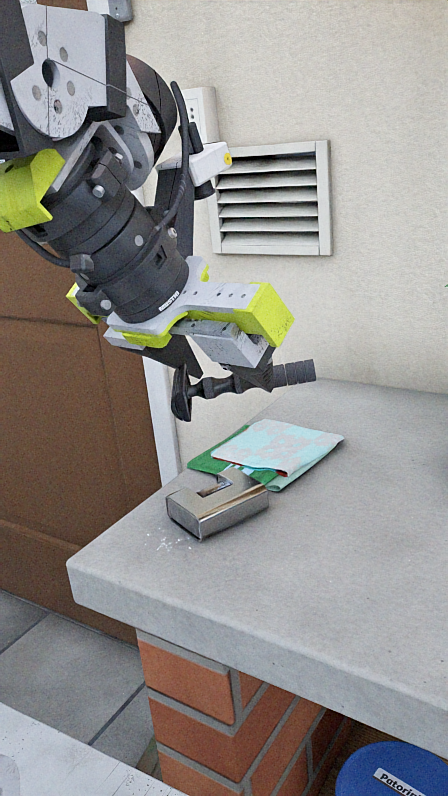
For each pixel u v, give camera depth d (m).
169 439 1.308
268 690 0.779
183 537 0.696
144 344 0.430
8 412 1.603
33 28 0.299
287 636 0.550
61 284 1.331
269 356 0.412
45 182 0.342
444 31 0.806
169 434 1.302
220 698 0.706
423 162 0.873
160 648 0.731
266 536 0.683
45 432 1.554
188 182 0.422
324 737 0.958
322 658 0.528
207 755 0.759
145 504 0.764
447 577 0.600
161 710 0.777
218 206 1.055
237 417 1.210
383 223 0.931
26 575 1.842
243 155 0.994
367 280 0.975
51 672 1.637
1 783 0.332
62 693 1.572
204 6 0.955
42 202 0.351
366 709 0.521
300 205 0.994
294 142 0.952
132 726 1.467
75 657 1.675
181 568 0.647
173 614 0.611
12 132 0.304
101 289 0.390
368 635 0.543
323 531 0.682
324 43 0.885
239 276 1.092
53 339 1.416
